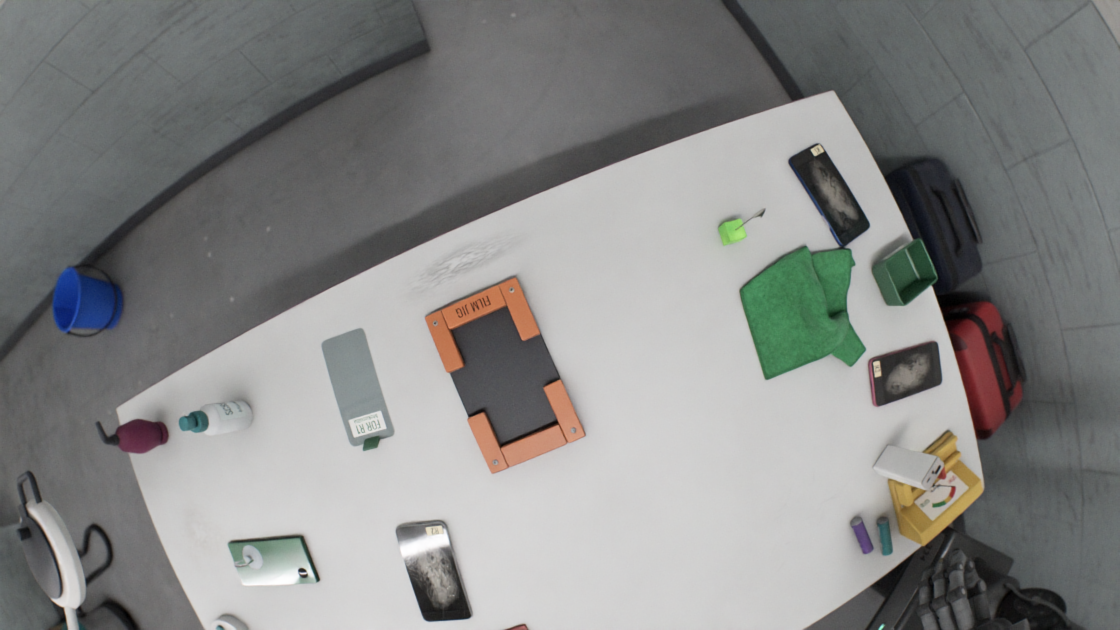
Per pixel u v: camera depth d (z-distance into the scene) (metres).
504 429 0.529
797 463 0.528
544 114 1.459
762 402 0.539
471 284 0.557
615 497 0.525
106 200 1.174
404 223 1.411
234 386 0.539
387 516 0.520
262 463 0.526
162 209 1.427
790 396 0.539
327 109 1.469
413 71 1.485
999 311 0.902
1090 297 0.579
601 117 1.458
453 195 1.423
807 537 0.514
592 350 0.547
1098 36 0.343
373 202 1.421
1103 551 0.517
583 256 0.562
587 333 0.550
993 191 0.804
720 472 0.528
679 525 0.519
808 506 0.520
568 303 0.554
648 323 0.551
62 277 1.132
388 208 1.418
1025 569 0.850
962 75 0.747
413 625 0.499
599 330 0.550
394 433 0.534
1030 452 0.847
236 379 0.540
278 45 1.109
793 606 0.500
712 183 0.574
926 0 0.728
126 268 1.396
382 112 1.464
